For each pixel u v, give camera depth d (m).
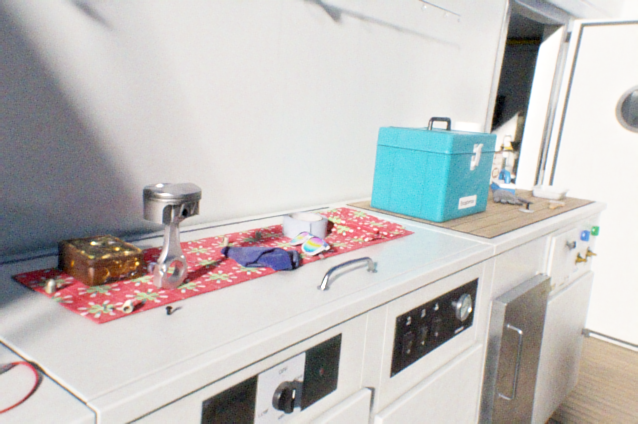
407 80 2.009
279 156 1.546
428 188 1.589
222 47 1.320
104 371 0.652
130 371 0.655
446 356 1.322
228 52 1.337
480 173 1.736
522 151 3.368
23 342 0.711
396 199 1.661
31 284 0.890
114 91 1.129
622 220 3.058
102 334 0.742
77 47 1.060
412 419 1.182
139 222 1.230
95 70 1.093
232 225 1.370
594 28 3.064
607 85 3.046
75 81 1.067
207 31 1.279
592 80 3.087
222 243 1.176
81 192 1.115
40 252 1.057
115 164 1.159
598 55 3.061
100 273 0.896
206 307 0.851
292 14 1.484
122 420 0.602
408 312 1.118
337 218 1.376
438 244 1.361
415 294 1.137
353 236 1.323
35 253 1.049
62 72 1.047
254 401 0.787
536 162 3.324
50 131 1.049
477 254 1.326
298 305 0.888
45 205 1.067
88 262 0.886
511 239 1.496
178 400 0.677
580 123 3.138
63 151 1.073
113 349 0.704
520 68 4.318
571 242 1.921
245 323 0.804
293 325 0.811
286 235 1.290
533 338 1.716
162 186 0.859
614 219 3.080
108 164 1.148
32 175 1.039
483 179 1.764
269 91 1.468
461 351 1.392
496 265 1.482
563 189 2.316
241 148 1.426
